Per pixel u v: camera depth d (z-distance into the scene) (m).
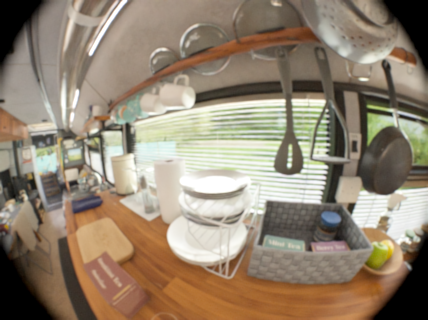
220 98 0.502
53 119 1.094
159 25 0.274
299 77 0.322
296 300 0.127
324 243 0.206
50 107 0.704
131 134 0.914
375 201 0.231
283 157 0.250
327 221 0.246
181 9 0.223
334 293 0.096
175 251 0.282
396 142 0.091
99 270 0.131
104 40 0.309
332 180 0.322
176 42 0.332
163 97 0.359
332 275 0.127
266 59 0.306
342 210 0.266
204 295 0.183
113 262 0.166
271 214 0.410
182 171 0.475
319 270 0.146
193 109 0.574
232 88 0.437
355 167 0.269
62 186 1.131
